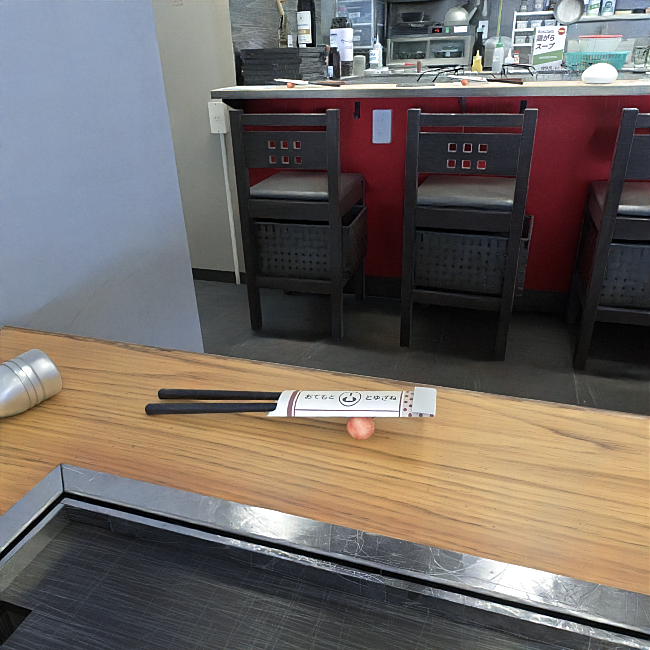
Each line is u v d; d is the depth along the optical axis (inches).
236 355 78.15
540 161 77.95
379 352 77.69
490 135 63.20
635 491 14.35
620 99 71.81
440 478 15.01
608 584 11.90
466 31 156.04
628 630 10.90
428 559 12.49
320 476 15.22
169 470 15.63
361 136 84.10
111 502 14.38
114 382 20.00
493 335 81.27
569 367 72.54
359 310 90.56
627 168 60.43
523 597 11.55
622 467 15.18
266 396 17.73
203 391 18.40
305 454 16.08
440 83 77.25
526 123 61.10
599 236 64.04
